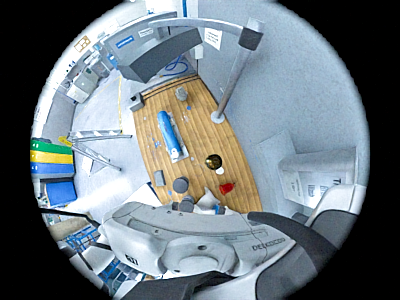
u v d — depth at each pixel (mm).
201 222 86
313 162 88
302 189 113
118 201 1298
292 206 172
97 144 1399
